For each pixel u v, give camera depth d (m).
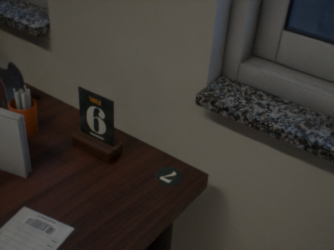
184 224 0.907
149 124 0.833
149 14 0.715
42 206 0.647
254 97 0.689
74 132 0.792
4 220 0.622
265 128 0.641
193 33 0.682
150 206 0.659
